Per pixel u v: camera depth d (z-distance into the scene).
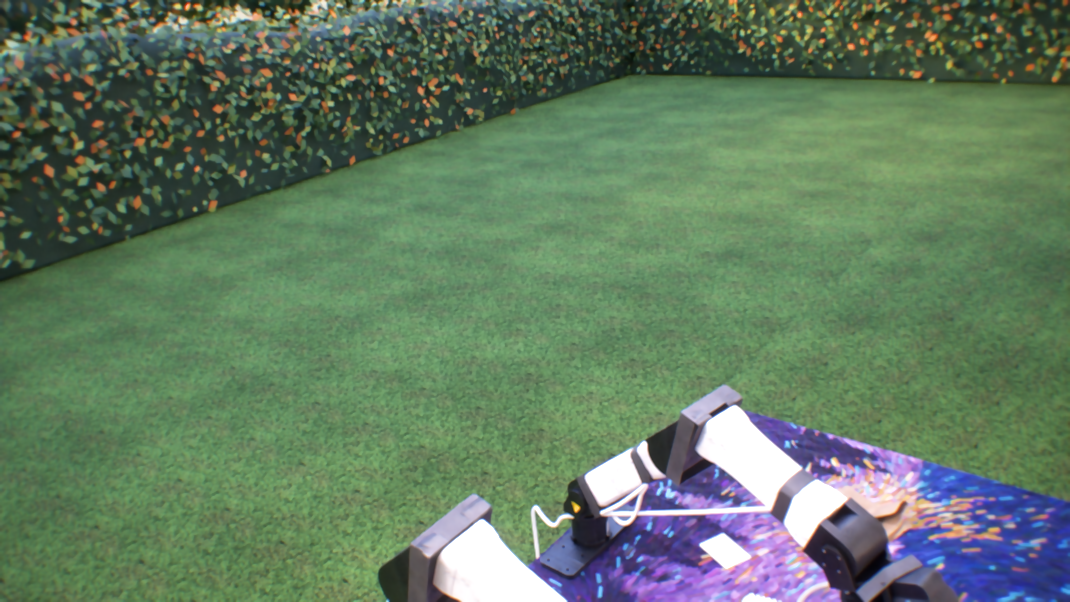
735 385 3.591
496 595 0.762
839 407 3.351
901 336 3.846
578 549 1.372
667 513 1.188
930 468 1.489
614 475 1.248
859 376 3.556
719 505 1.455
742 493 1.479
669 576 1.308
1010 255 4.578
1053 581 1.212
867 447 1.566
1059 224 4.930
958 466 2.923
